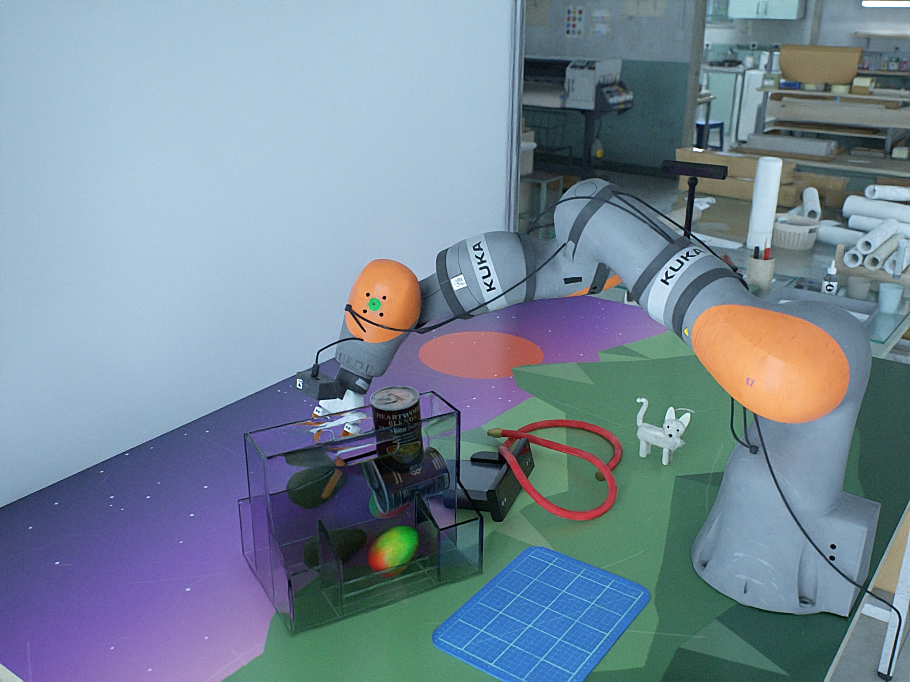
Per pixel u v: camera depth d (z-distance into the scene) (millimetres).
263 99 1894
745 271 3239
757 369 1235
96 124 1596
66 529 1545
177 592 1386
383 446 1386
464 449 1817
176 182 1762
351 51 2075
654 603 1366
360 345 1574
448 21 2340
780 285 3180
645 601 1366
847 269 3198
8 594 1380
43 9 1474
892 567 2804
